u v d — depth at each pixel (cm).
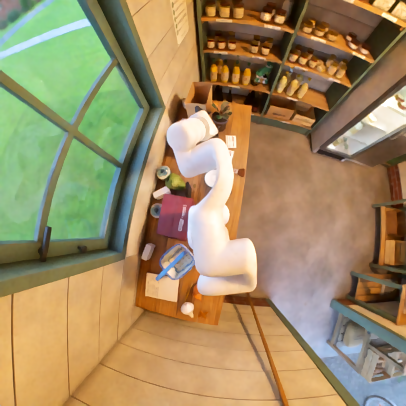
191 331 87.7
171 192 95.3
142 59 46.5
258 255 170.3
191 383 45.8
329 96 133.5
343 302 140.2
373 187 177.7
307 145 193.6
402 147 112.9
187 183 84.4
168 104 86.6
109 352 51.8
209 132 44.9
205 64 130.4
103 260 50.4
